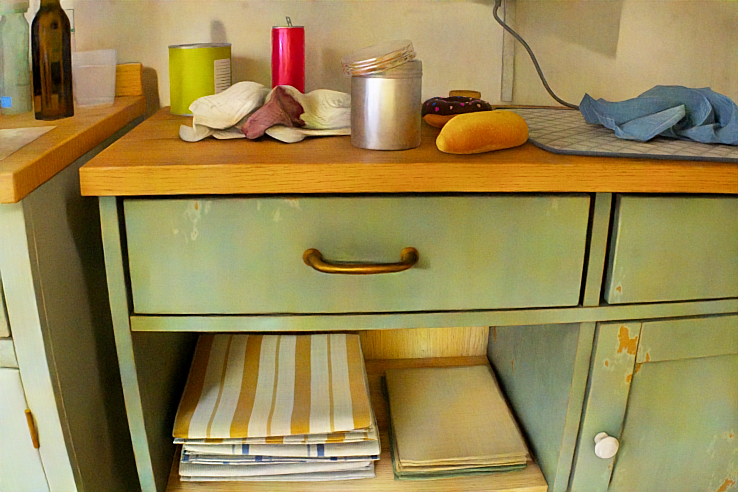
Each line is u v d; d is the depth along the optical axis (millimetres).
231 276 797
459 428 1073
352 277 809
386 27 1188
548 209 804
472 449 1018
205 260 788
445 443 1034
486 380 1217
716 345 886
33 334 692
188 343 1200
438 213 794
